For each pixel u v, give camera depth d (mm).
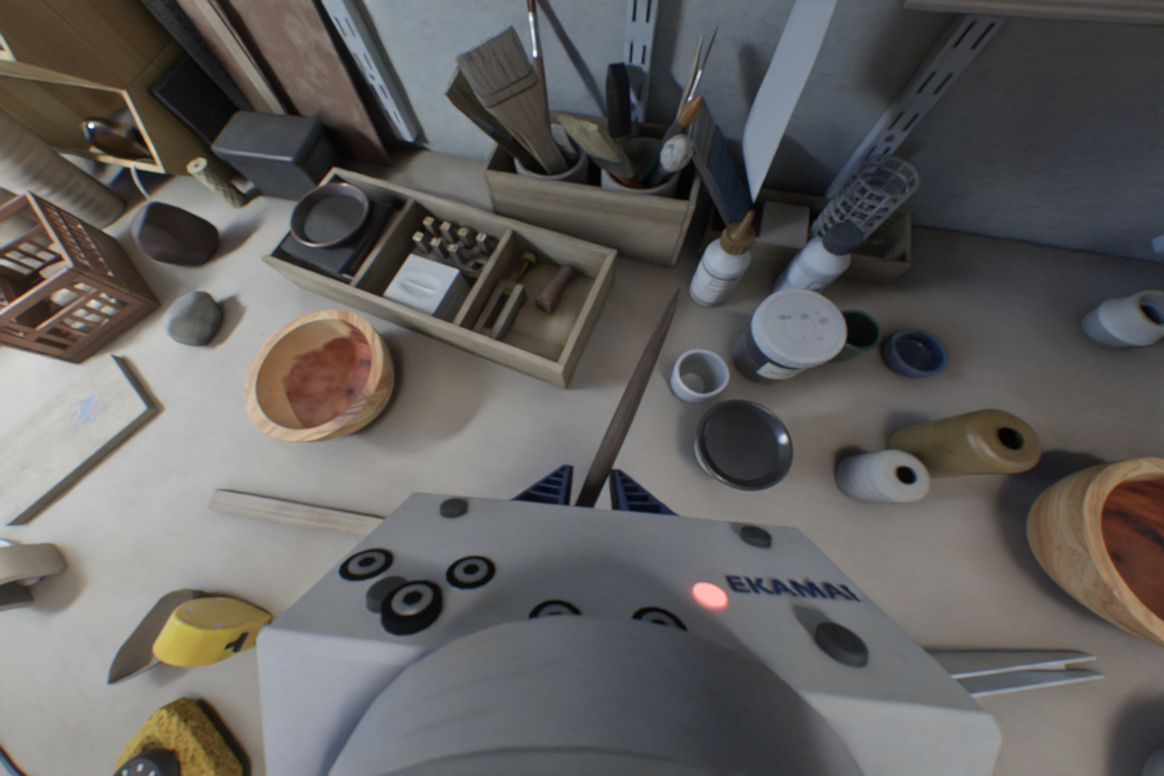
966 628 296
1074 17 125
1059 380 355
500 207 417
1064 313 376
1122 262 390
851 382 369
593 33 342
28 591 362
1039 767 266
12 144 424
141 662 329
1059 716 274
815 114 352
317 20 379
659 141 380
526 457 369
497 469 368
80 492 393
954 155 352
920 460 311
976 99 309
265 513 359
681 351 395
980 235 419
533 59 350
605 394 385
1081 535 260
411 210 429
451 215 427
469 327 388
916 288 398
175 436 407
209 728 302
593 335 409
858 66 311
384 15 378
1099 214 364
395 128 492
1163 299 338
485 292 393
